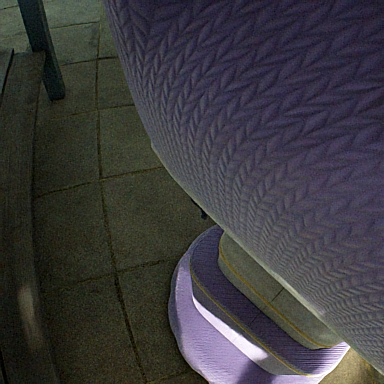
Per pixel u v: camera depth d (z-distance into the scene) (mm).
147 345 773
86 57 838
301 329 455
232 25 79
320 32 73
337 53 76
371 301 145
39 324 472
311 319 448
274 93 92
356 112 86
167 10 78
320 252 139
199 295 555
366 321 169
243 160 120
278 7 71
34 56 538
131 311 774
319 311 233
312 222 125
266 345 502
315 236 131
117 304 759
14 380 418
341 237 122
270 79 89
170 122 129
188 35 86
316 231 128
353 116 88
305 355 514
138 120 905
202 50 89
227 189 150
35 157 698
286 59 82
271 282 435
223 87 97
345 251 127
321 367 521
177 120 123
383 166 95
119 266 784
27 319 461
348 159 98
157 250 850
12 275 458
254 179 125
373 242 115
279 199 126
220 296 476
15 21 671
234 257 422
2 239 456
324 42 75
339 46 75
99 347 706
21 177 498
